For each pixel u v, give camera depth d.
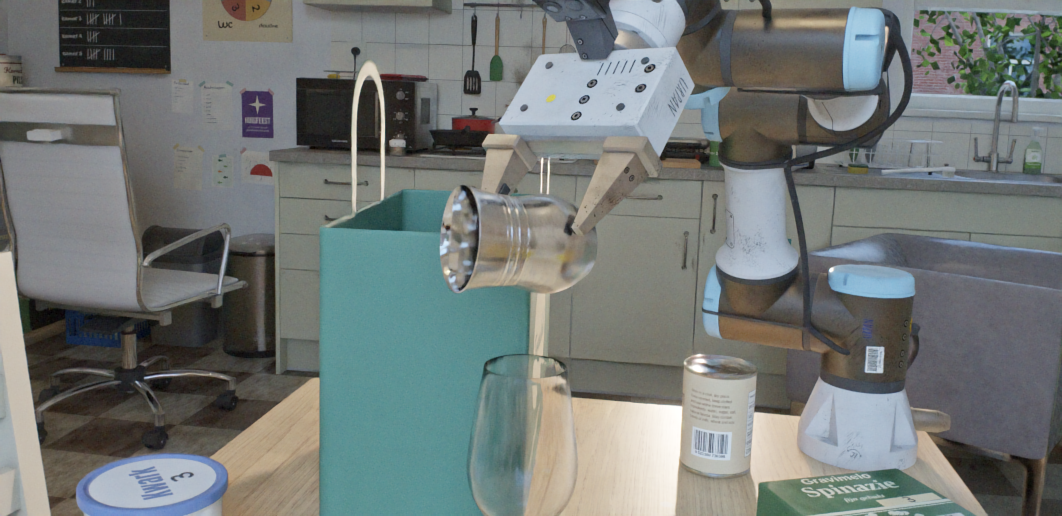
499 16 3.917
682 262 3.391
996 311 2.273
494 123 3.817
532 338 0.820
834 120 0.858
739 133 0.938
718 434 0.940
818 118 0.872
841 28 0.689
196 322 4.011
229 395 3.257
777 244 1.001
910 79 0.780
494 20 3.923
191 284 3.149
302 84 3.618
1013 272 2.766
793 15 0.711
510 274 0.572
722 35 0.727
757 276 1.000
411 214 1.085
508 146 0.639
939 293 2.358
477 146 3.582
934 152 3.745
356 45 4.012
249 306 3.859
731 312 1.036
